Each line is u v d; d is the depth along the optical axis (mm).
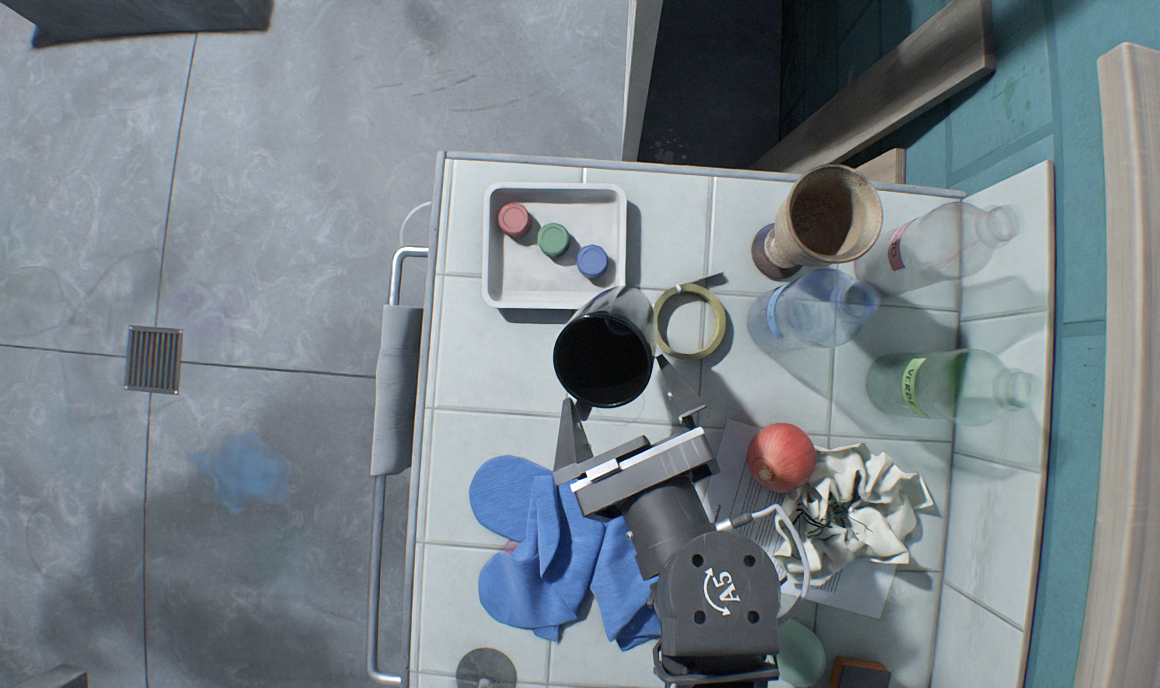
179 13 1455
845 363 670
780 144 1171
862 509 645
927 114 785
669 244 675
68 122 1545
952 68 674
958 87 676
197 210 1534
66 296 1524
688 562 317
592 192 664
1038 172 541
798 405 668
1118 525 233
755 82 1550
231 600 1492
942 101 717
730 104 1547
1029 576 515
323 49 1552
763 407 668
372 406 1514
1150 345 231
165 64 1551
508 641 657
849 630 658
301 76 1549
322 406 1513
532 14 1557
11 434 1507
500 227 673
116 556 1495
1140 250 233
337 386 1516
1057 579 491
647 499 402
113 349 1518
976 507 611
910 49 759
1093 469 463
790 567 633
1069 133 510
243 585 1494
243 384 1515
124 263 1528
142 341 1521
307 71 1550
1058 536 497
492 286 665
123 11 1422
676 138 1543
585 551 646
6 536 1495
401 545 1500
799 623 631
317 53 1552
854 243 529
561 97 1547
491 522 658
